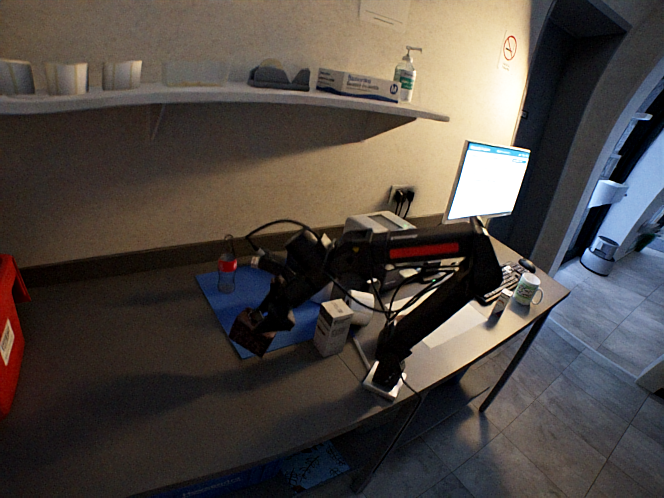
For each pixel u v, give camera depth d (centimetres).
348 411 72.0
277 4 84.6
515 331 102.3
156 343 80.5
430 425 146.0
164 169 94.5
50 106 51.0
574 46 200.0
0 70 51.0
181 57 80.9
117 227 95.1
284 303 70.4
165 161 93.5
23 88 54.5
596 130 207.8
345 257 64.2
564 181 236.8
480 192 129.1
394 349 71.0
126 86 64.6
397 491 132.3
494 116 153.2
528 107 207.3
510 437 159.3
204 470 54.5
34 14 59.8
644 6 175.0
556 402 182.2
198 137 95.0
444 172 153.3
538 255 268.3
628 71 189.3
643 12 177.9
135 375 70.5
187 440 59.5
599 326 262.5
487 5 117.3
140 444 56.0
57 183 79.5
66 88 56.4
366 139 120.9
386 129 111.1
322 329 84.5
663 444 165.7
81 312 83.3
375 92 94.0
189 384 72.0
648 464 153.8
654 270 405.4
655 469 152.4
